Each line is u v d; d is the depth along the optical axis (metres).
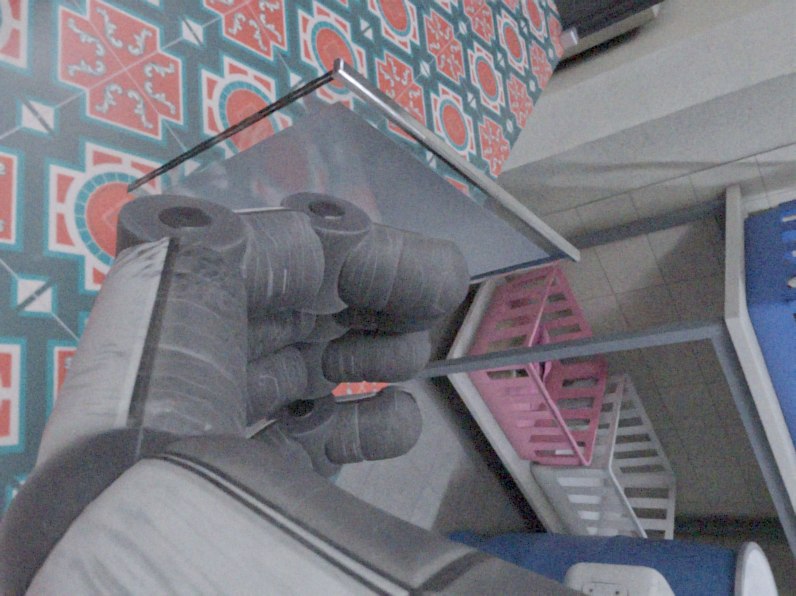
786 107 1.400
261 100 0.343
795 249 1.300
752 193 1.541
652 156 1.583
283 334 0.136
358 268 0.115
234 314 0.083
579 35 0.791
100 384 0.063
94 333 0.072
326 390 0.170
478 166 0.539
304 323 0.139
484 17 0.610
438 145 0.218
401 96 0.460
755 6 0.863
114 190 0.263
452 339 1.954
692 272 1.737
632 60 0.952
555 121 1.054
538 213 1.813
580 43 1.075
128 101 0.277
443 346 1.906
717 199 1.583
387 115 0.200
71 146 0.252
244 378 0.077
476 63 0.575
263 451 0.055
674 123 1.513
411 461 1.675
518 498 2.095
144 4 0.293
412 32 0.491
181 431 0.061
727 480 2.189
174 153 0.291
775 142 1.454
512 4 0.678
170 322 0.072
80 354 0.069
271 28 0.361
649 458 2.152
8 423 0.215
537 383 1.579
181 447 0.053
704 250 1.683
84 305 0.244
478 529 1.869
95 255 0.251
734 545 2.324
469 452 1.910
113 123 0.269
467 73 0.556
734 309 1.199
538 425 1.916
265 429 0.168
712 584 1.240
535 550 1.510
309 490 0.052
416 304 0.119
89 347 0.069
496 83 0.603
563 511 1.915
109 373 0.064
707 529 2.322
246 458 0.053
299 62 0.375
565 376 2.037
